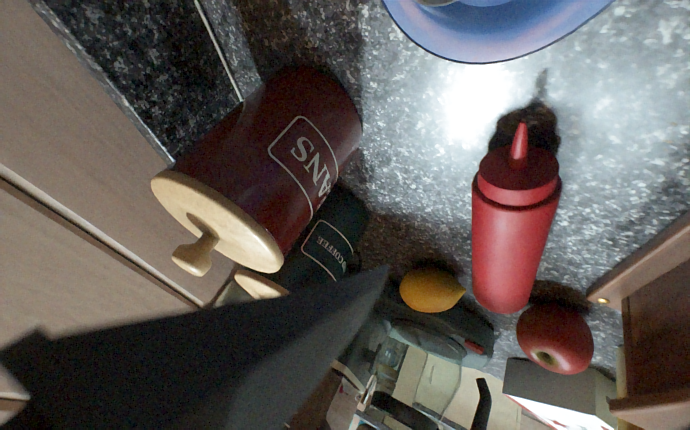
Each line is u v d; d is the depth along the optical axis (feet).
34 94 0.610
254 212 0.570
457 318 1.375
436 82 0.653
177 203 0.604
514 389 1.555
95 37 0.615
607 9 0.451
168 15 0.726
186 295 1.125
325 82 0.754
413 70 0.656
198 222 0.631
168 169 0.580
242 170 0.579
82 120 0.689
